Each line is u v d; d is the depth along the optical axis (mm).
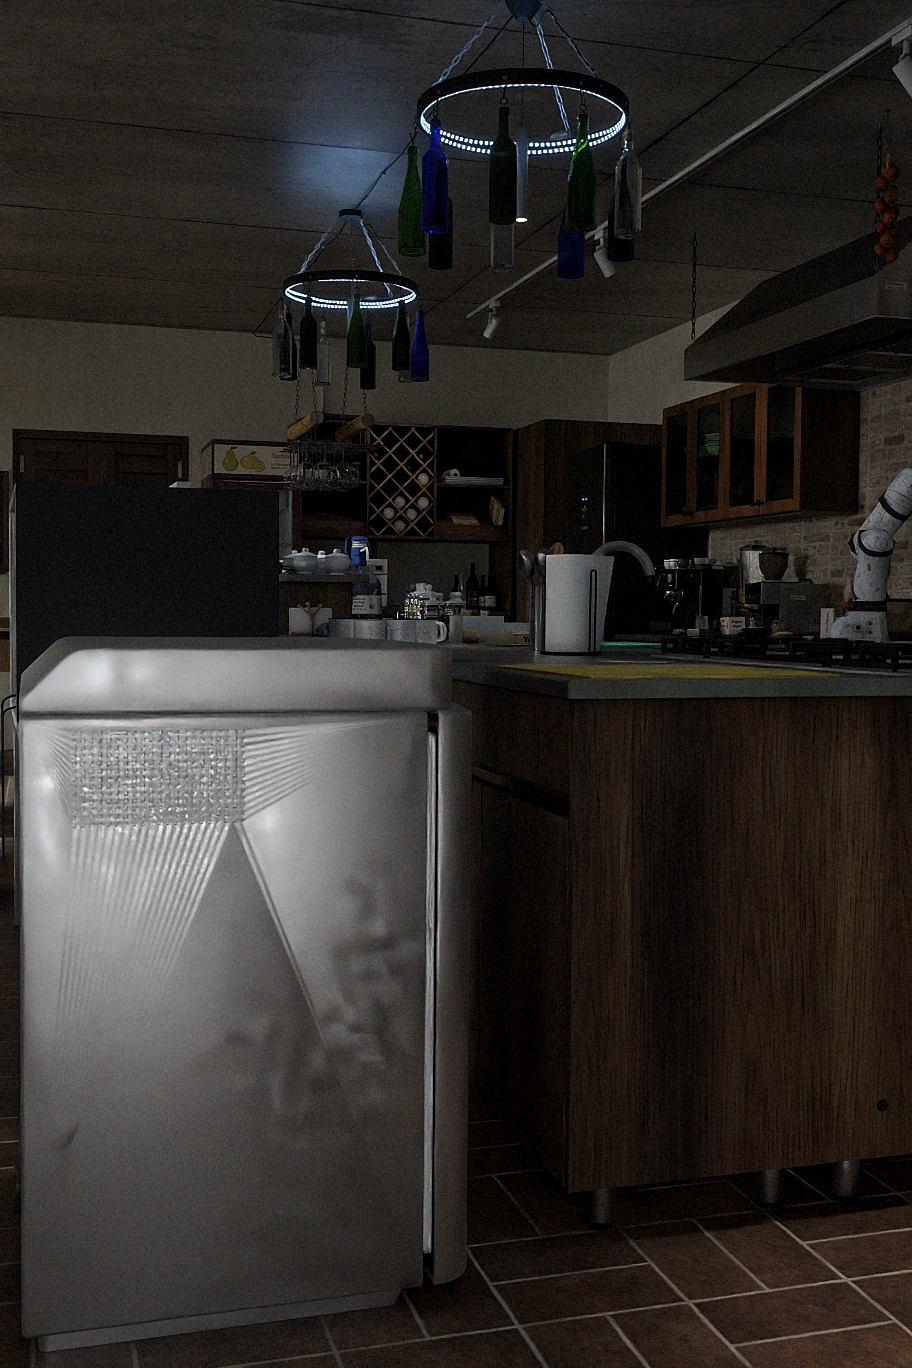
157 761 1946
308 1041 2025
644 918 2296
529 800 2501
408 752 2047
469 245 6965
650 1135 2318
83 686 1927
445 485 9181
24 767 1896
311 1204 2037
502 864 2593
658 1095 2318
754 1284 2190
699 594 7952
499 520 9322
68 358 8916
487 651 3719
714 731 2316
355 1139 2052
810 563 7367
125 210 6408
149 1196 1970
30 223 6640
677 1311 2103
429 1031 2094
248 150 5553
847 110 5051
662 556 8392
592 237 6717
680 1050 2326
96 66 4706
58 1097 1929
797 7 4197
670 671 2428
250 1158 2009
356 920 2037
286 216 6481
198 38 4467
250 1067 2002
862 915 2411
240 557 3791
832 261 5903
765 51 4528
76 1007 1930
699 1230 2380
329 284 7829
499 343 9507
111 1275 1960
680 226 6588
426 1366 1944
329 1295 2051
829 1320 2081
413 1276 2087
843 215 6381
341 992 2035
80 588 3665
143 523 3707
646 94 4914
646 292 7952
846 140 5371
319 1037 2029
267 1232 2021
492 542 9501
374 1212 2065
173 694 1962
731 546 8195
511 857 2544
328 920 2025
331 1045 2035
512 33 4406
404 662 2054
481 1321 2068
